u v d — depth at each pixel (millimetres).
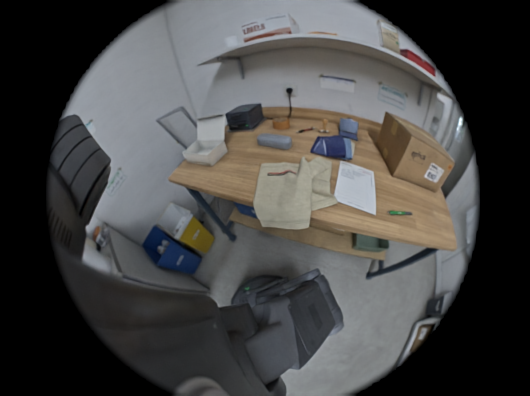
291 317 215
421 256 285
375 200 322
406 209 272
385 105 427
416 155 240
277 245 1162
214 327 64
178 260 857
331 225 327
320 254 1036
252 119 704
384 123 387
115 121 397
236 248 1198
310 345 163
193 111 1016
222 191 445
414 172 286
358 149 494
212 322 67
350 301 706
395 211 273
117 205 571
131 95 415
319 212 340
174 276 757
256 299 636
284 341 148
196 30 323
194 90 831
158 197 935
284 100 730
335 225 320
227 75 674
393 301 528
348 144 478
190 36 366
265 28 245
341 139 490
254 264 1080
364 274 814
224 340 63
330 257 998
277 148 561
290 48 417
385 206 303
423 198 267
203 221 1431
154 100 615
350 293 751
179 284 671
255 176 466
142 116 587
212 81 735
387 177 368
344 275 867
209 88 794
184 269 930
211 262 1131
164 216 969
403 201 292
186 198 1252
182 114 920
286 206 350
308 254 1059
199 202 758
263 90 716
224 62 584
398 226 252
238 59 537
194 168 577
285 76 588
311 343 169
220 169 529
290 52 440
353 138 543
